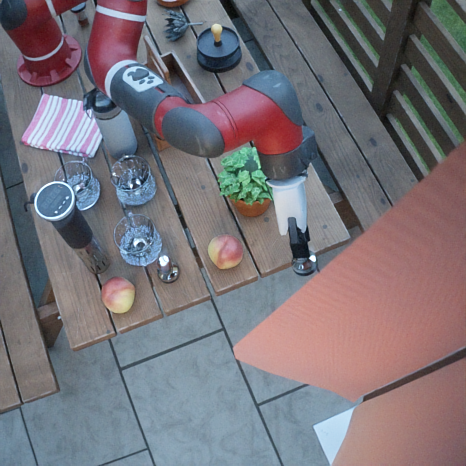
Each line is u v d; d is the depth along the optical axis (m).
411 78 1.949
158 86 0.978
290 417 1.981
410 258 0.438
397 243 0.426
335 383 0.924
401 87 2.034
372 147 1.907
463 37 2.657
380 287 0.506
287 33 2.149
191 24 1.734
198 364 2.074
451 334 0.554
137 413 2.007
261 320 2.132
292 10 2.176
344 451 0.859
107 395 2.037
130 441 1.966
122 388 2.046
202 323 2.136
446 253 0.412
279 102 0.909
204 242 1.455
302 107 1.983
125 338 2.124
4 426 1.995
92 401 2.029
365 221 1.798
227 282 1.410
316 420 1.972
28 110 1.653
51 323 1.816
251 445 1.946
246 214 1.461
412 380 0.698
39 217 1.504
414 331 0.586
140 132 1.599
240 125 0.893
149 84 0.985
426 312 0.528
